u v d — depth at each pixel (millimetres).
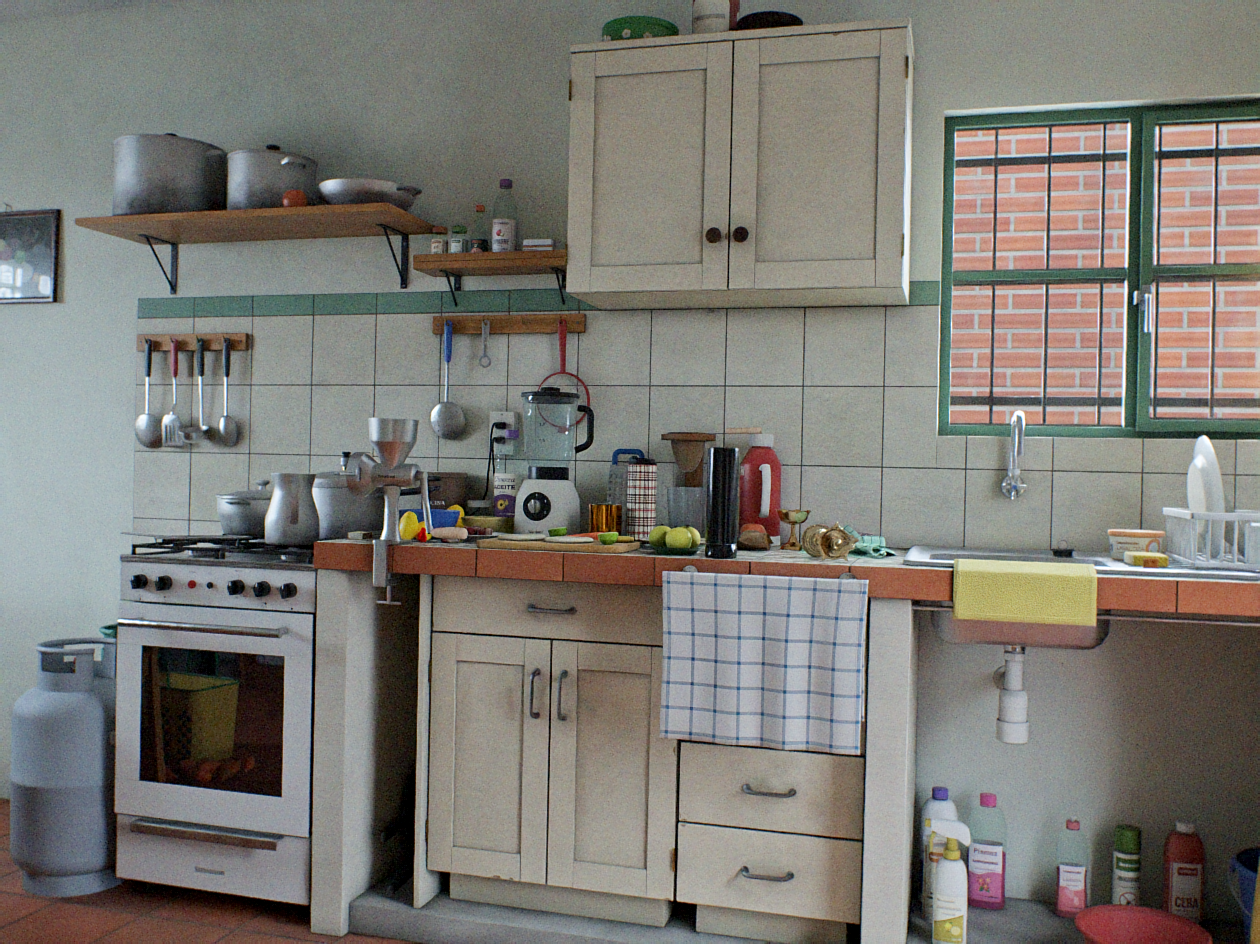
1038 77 2779
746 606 2300
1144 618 2184
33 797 2787
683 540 2444
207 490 3398
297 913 2757
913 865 2852
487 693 2619
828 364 2905
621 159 2754
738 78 2670
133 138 3127
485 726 2620
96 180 3522
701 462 2957
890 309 2864
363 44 3275
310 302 3307
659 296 2804
